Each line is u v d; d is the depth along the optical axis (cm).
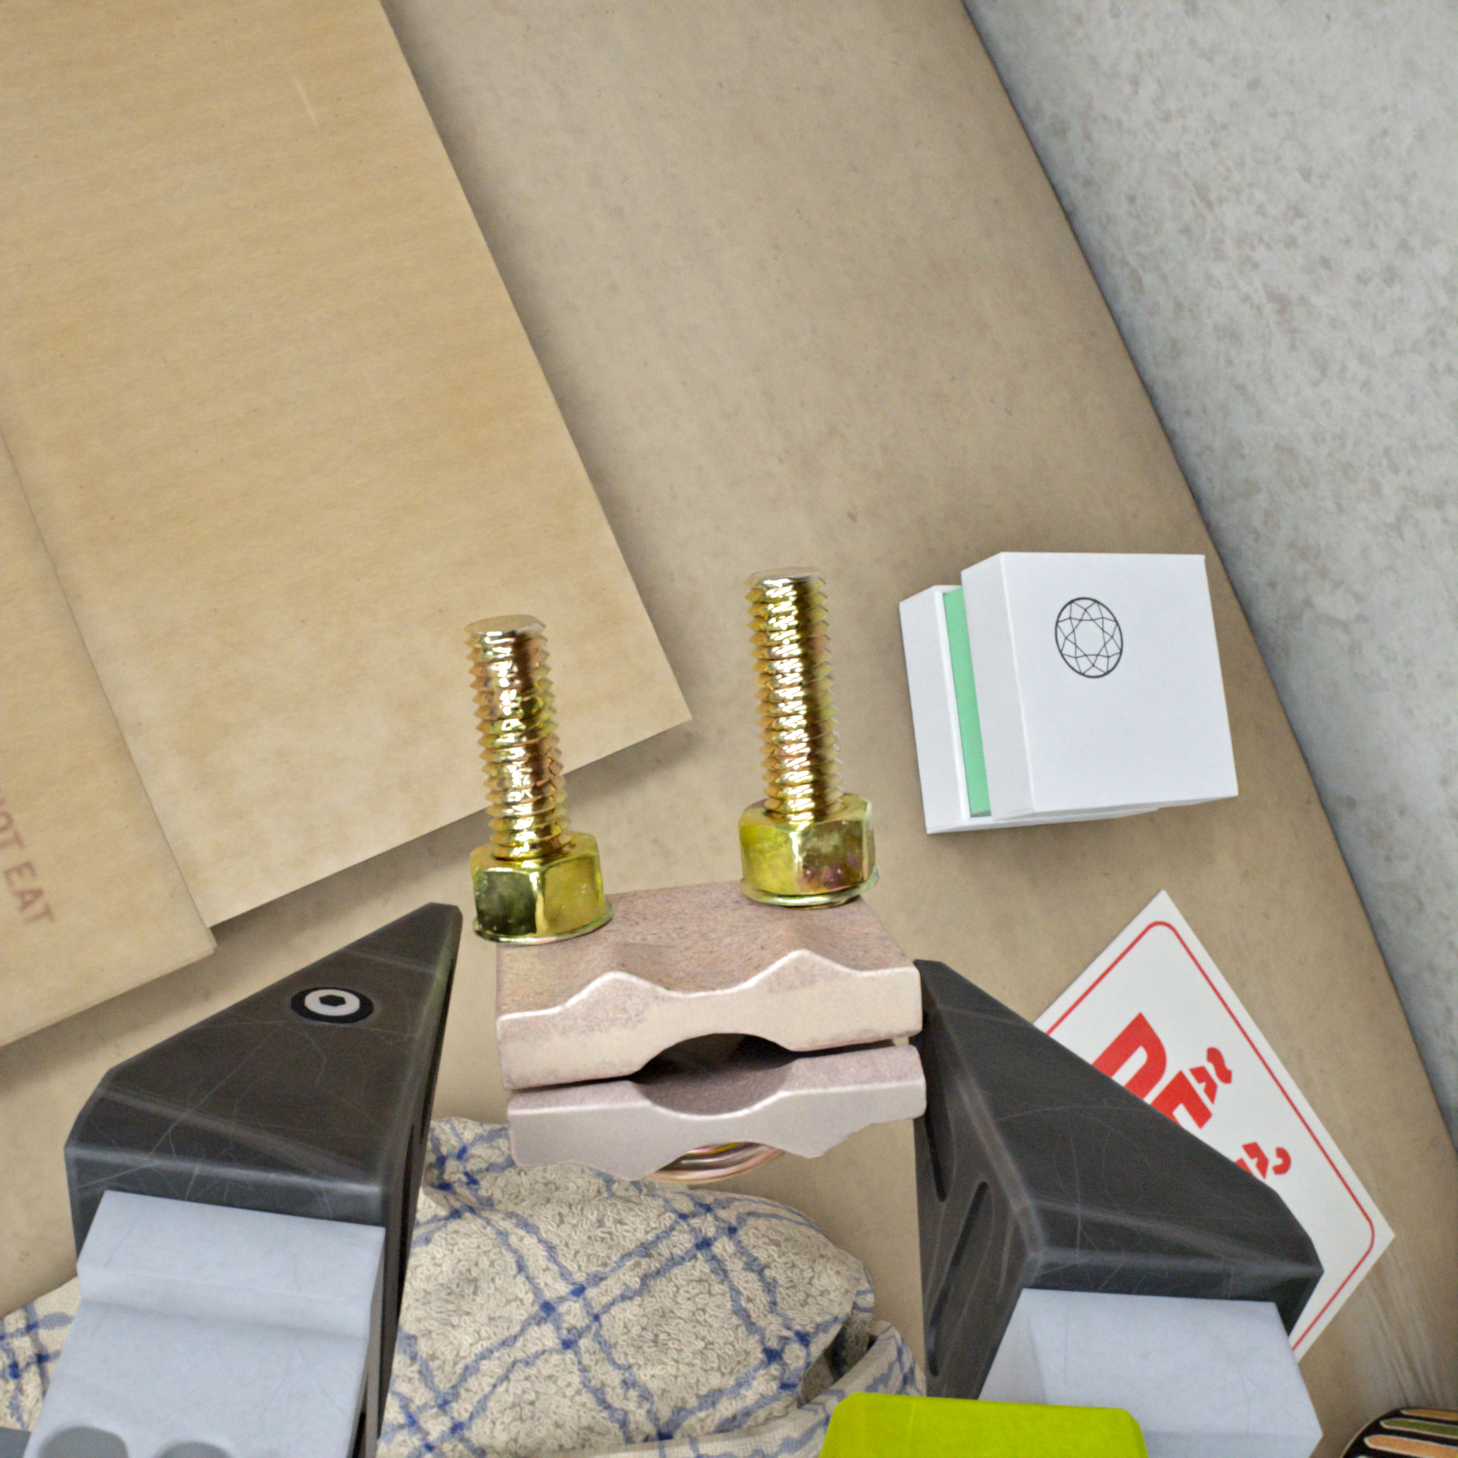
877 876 18.2
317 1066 13.7
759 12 41.9
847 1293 31.3
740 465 39.4
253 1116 12.6
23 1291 30.2
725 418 39.5
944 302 42.7
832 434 40.6
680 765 37.5
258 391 33.2
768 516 39.5
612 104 39.7
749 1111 15.9
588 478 36.0
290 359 33.6
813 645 17.3
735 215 40.6
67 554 31.2
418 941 16.8
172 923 30.9
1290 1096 42.9
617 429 38.3
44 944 29.8
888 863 39.3
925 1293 15.6
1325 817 45.1
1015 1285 12.8
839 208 41.8
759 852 17.8
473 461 34.9
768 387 40.1
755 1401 29.4
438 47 38.1
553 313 38.1
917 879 39.5
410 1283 29.5
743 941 16.7
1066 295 44.4
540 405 35.7
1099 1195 13.4
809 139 41.9
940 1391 14.5
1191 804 39.1
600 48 39.8
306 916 33.7
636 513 38.1
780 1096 15.9
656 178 39.8
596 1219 31.0
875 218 42.2
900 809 39.6
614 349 38.6
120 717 31.1
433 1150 32.5
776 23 42.1
